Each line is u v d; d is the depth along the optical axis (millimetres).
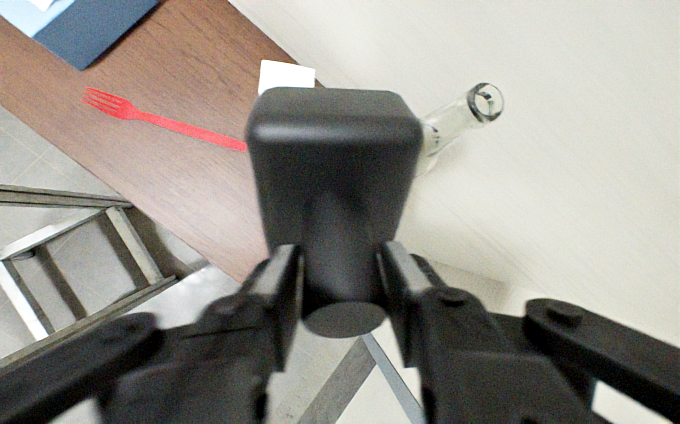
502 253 505
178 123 370
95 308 1082
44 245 1060
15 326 1030
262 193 101
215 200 381
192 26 386
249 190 390
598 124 197
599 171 228
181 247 1151
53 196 755
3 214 1040
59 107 351
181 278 1145
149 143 368
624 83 166
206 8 391
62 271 1067
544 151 249
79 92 356
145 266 999
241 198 387
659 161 190
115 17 346
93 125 357
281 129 85
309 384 1222
